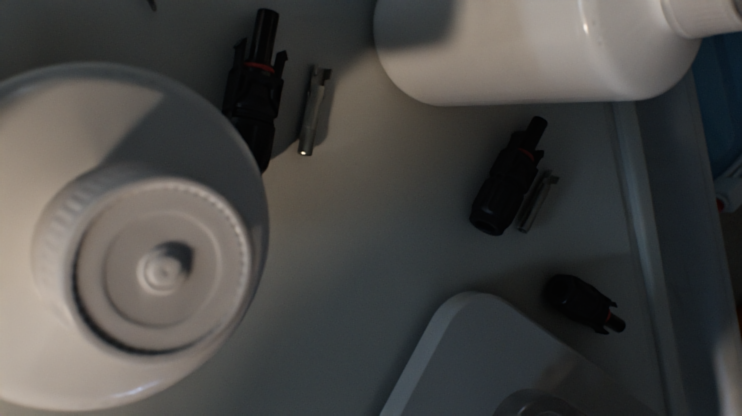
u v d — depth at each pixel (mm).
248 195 127
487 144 305
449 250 297
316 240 259
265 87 227
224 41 232
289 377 257
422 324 292
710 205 486
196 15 225
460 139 296
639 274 382
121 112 112
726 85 998
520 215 321
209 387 239
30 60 199
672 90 443
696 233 488
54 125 106
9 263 102
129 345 91
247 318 245
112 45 211
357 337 273
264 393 251
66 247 85
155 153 113
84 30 206
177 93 119
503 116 309
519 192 292
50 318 106
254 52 227
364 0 262
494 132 307
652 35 188
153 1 213
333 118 259
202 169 119
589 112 343
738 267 2266
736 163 1018
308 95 248
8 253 102
